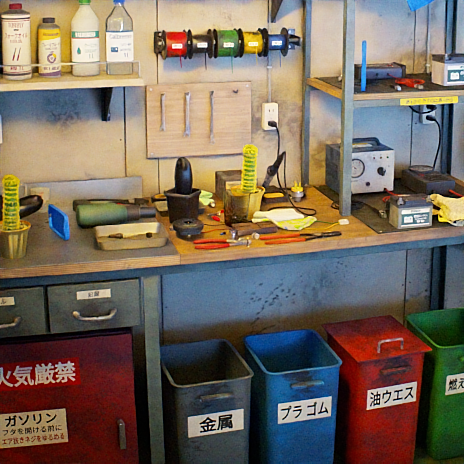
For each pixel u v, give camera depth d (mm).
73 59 2840
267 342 3045
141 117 3044
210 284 3224
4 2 2834
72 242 2597
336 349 3022
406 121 3390
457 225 2836
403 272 3488
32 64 2705
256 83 3168
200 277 3207
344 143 2884
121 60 2876
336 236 2722
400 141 3395
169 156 3083
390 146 3384
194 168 3138
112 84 2794
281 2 3038
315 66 3233
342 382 2993
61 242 2593
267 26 3150
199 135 3108
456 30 3364
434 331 3266
